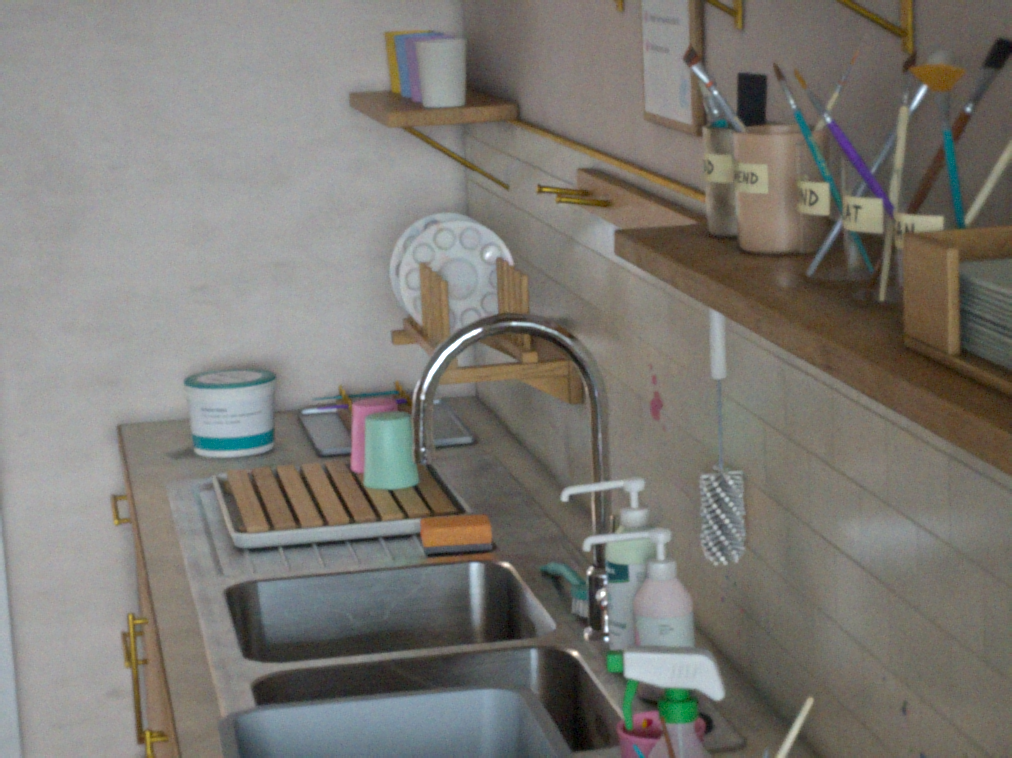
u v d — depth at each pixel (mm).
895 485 2125
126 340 4132
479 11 3983
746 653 2647
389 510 3363
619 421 3167
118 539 4189
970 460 1943
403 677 2778
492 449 3832
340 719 2288
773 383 2466
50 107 4041
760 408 2520
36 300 4092
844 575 2287
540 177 3551
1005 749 1918
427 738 2302
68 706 4224
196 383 3854
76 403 4135
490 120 3709
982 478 1921
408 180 4172
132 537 4193
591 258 3256
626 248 2209
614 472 3220
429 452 2743
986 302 1511
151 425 4131
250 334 4169
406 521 3329
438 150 4087
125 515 4184
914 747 2130
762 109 2120
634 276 3022
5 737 4199
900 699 2157
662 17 2770
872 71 2127
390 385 4229
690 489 2831
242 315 4160
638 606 2571
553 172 3457
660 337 2916
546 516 3382
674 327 2846
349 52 4116
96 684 4226
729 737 2465
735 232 2156
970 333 1538
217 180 4113
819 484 2341
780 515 2479
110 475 4167
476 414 4101
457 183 4188
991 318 1496
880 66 2106
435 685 2786
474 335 2729
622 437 3158
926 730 2096
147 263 4115
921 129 2020
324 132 4131
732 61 2554
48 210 4070
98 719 4238
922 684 2097
